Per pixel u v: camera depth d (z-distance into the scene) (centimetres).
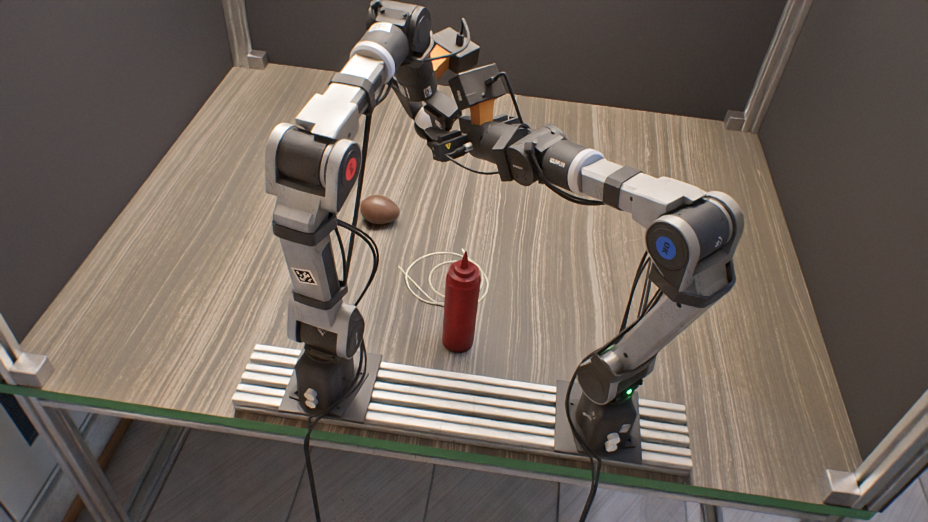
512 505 180.9
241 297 122.8
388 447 105.8
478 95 96.2
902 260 104.3
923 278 98.6
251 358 109.8
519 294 128.3
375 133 162.4
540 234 140.9
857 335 114.1
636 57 168.8
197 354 113.2
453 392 110.0
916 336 98.4
